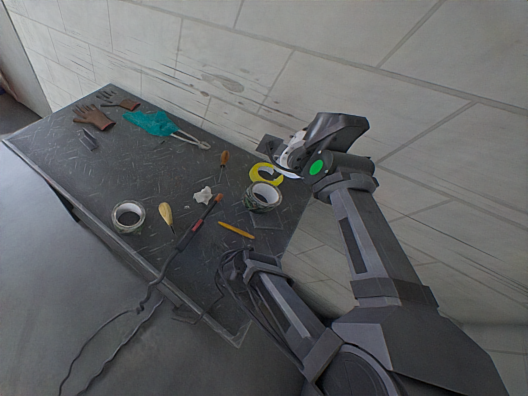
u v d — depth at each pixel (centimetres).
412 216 58.8
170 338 115.6
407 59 41.5
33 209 161.4
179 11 63.5
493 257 53.0
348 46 45.5
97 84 117.2
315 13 45.5
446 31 36.7
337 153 26.0
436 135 45.7
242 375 107.1
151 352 111.9
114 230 60.5
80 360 109.6
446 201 51.9
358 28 43.0
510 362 56.5
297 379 106.6
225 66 65.3
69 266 137.1
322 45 48.1
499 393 13.3
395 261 18.4
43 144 80.8
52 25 108.7
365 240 20.0
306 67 52.5
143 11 71.0
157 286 112.4
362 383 15.4
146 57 82.8
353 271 20.1
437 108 43.1
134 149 80.0
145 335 116.2
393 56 42.4
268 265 39.5
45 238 148.0
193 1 59.3
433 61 39.7
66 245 145.3
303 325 24.8
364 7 40.8
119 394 102.3
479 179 45.8
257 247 58.2
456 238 55.5
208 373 107.4
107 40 90.5
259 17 52.1
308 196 68.6
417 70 41.6
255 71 60.7
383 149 53.2
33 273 134.3
